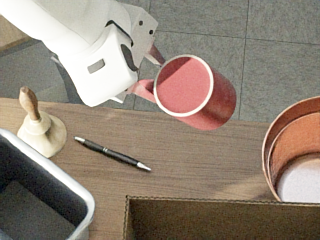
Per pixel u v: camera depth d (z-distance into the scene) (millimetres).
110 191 1192
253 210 924
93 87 800
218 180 1195
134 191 1190
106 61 796
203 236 1020
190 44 2252
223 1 2324
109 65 794
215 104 934
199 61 925
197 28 2279
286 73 2194
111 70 793
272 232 991
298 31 2263
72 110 1263
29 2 711
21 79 1916
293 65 2207
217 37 2261
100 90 797
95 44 794
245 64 2213
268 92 2166
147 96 951
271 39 2252
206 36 2264
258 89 2171
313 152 1192
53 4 725
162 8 2318
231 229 989
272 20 2285
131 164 1205
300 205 901
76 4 745
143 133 1239
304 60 2214
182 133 1237
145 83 961
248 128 1238
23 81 1913
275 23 2279
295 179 1175
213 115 952
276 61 2215
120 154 1211
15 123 1255
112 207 1179
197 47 2246
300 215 930
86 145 1225
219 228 988
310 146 1179
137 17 868
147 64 2222
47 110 1265
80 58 806
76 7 747
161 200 912
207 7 2315
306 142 1168
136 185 1195
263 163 1045
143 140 1233
